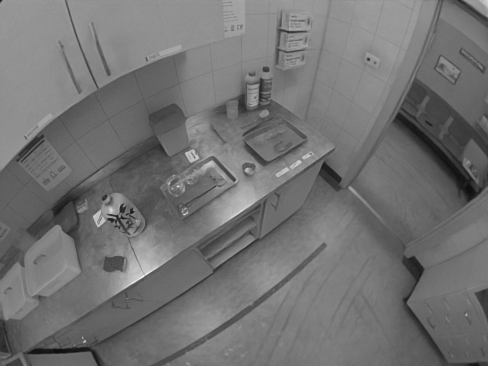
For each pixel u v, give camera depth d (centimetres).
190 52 77.7
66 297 59.9
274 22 87.1
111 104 71.5
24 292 46.1
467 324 58.7
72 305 58.5
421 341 106.8
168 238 78.0
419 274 144.1
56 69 27.5
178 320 134.3
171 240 77.6
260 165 97.3
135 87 74.0
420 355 98.5
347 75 122.1
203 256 111.6
